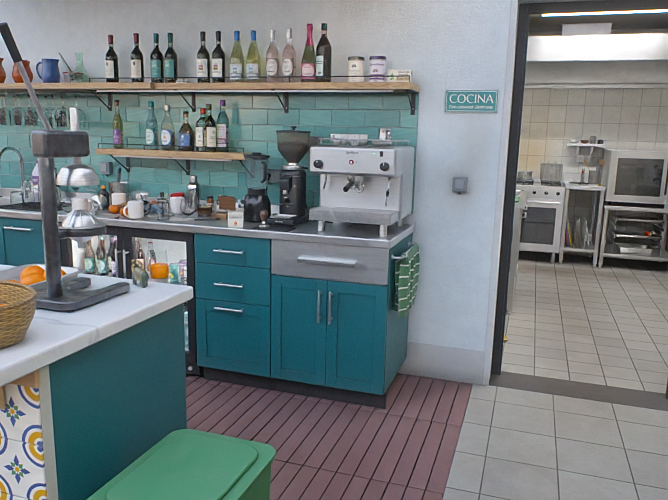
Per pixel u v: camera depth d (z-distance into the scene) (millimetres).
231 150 3663
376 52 3296
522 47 3226
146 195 3686
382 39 3274
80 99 3942
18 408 1322
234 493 1386
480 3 3087
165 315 1734
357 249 2917
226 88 3354
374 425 2917
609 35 6042
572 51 6173
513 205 3379
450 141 3255
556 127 7223
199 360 3322
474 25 3114
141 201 3321
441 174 3302
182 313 1819
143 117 3816
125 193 3820
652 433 2904
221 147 3438
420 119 3285
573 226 7360
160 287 1809
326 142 3464
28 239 3565
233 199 3147
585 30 6545
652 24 6495
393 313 3086
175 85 3450
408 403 3189
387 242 2842
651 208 6405
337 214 2986
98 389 1482
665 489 2437
